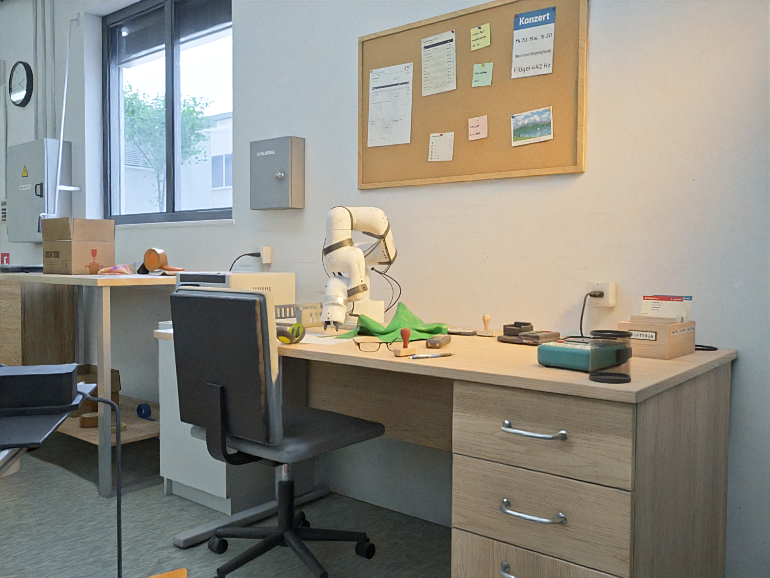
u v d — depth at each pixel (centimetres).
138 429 305.1
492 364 158.5
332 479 289.5
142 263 340.5
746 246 187.0
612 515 132.7
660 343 168.4
